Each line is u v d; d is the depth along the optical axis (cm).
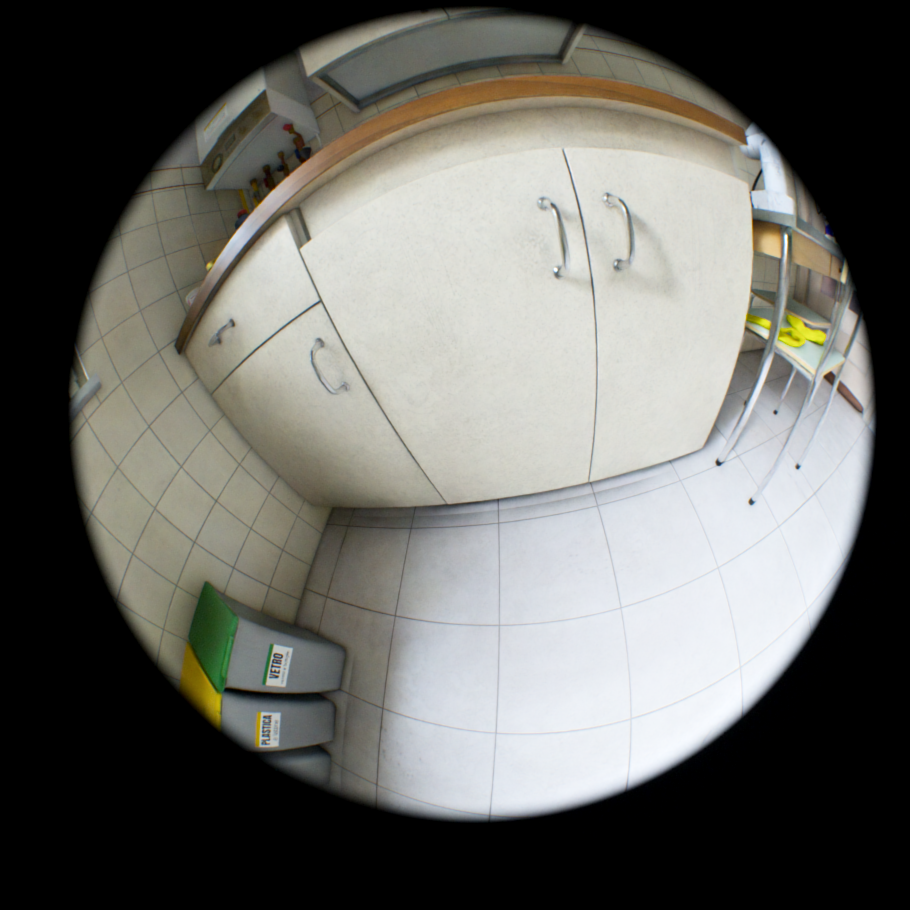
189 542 25.7
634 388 37.2
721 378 33.0
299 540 66.0
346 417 45.1
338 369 37.7
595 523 55.7
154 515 17.5
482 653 37.5
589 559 48.8
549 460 50.4
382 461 53.5
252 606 35.8
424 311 31.3
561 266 25.8
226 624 16.1
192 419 36.0
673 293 25.2
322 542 74.9
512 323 32.0
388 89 24.4
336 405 43.1
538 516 63.7
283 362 36.7
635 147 13.1
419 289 29.3
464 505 74.4
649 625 29.3
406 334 33.6
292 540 62.9
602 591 41.1
